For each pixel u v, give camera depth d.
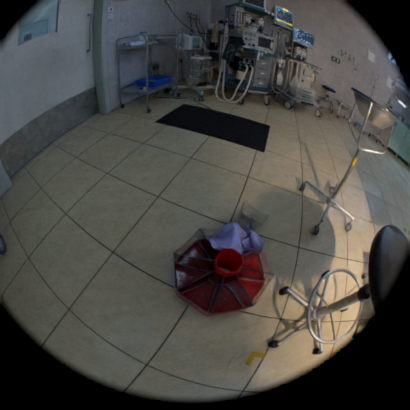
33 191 0.979
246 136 1.631
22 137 1.100
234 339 0.463
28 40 0.662
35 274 0.542
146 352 0.399
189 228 0.907
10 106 0.841
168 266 0.742
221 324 0.528
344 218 0.920
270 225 0.923
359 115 2.668
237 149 1.465
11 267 0.494
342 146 1.759
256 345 0.423
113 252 0.768
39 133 1.298
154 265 0.740
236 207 1.024
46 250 0.677
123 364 0.323
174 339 0.467
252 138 1.612
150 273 0.707
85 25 1.151
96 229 0.849
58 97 1.366
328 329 0.377
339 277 0.602
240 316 0.553
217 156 1.377
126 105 2.160
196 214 0.975
